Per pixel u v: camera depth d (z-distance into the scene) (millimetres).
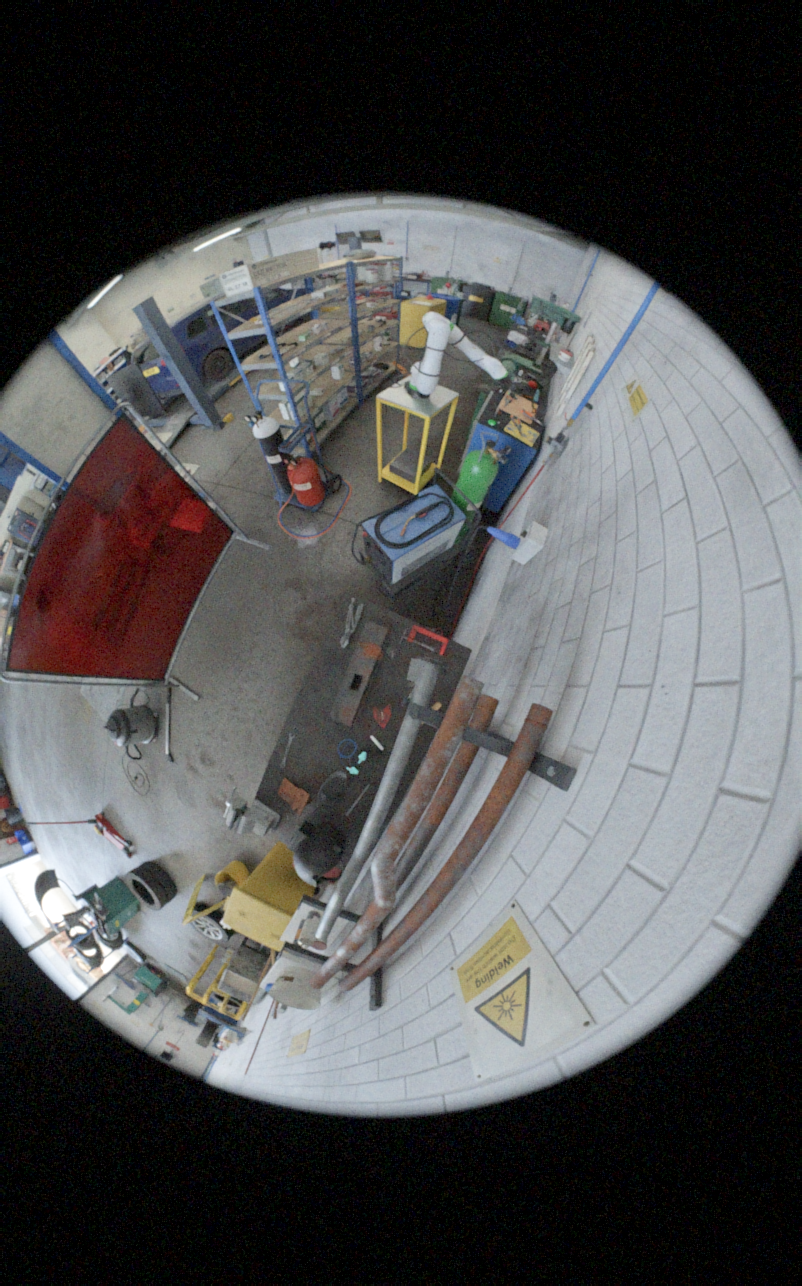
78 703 2114
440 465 2152
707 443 130
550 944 174
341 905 586
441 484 2313
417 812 416
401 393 1331
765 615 84
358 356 1726
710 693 158
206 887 1912
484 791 607
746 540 104
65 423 498
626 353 290
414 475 2053
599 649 417
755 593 99
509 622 993
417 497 1489
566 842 284
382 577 1789
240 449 2403
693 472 188
